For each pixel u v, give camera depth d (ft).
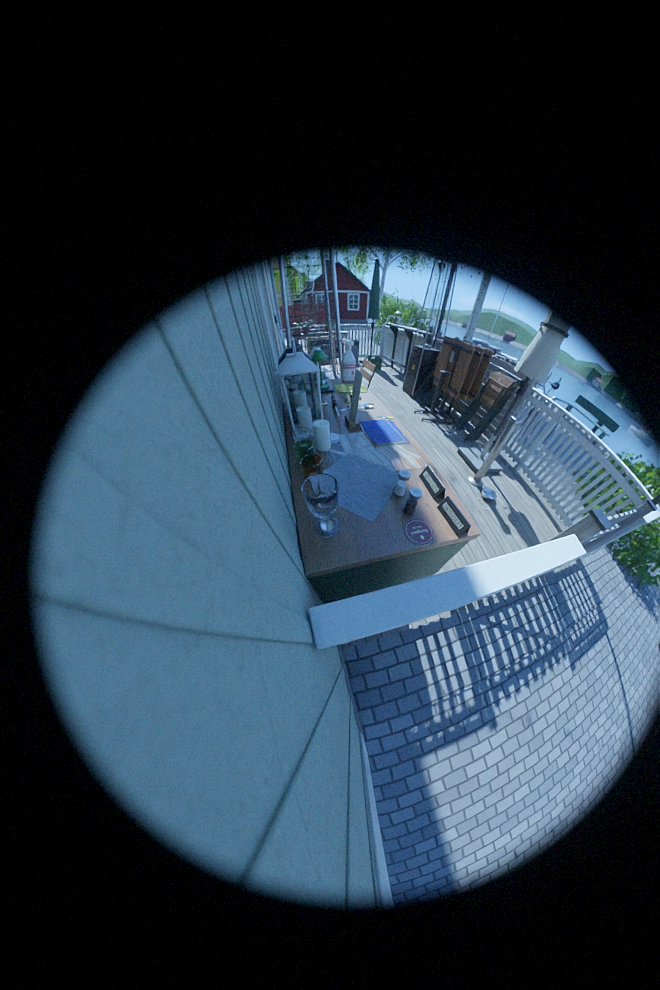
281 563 0.905
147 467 0.192
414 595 1.242
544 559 1.399
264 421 1.078
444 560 2.143
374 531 1.630
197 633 0.257
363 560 1.520
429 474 1.813
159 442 0.213
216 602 0.309
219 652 0.298
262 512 0.729
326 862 0.288
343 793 0.709
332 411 2.553
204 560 0.298
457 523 1.612
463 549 5.043
